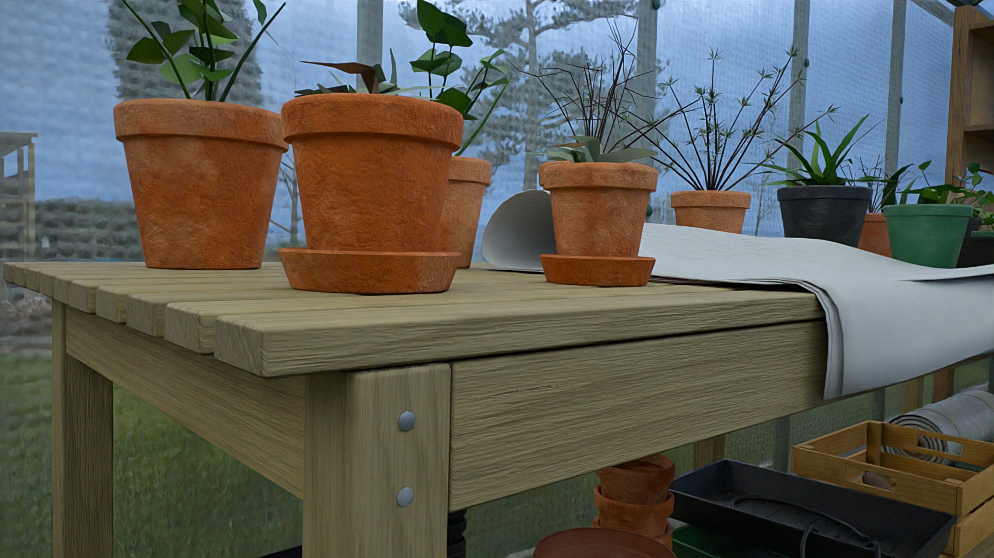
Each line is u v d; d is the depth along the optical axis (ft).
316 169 1.329
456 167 2.533
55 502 2.291
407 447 0.926
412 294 1.391
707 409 1.399
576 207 1.765
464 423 0.995
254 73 54.038
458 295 1.334
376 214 1.324
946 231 3.180
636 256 1.824
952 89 7.596
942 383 7.706
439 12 2.388
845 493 3.785
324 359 0.840
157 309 1.083
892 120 7.307
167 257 2.015
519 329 1.045
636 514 3.097
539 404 1.090
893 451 5.713
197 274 1.799
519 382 1.060
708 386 1.396
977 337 2.026
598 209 1.745
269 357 0.796
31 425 9.764
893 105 7.298
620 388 1.217
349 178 1.308
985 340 2.041
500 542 6.520
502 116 78.700
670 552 2.169
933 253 3.208
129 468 8.202
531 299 1.333
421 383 0.934
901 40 7.238
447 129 1.362
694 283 1.913
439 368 0.954
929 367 1.805
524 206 2.618
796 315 1.605
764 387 1.541
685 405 1.348
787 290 1.780
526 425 1.075
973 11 7.535
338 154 1.303
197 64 2.038
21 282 1.965
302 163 1.356
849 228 4.364
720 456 4.733
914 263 3.255
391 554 0.918
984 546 4.303
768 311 1.521
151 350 1.541
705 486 4.081
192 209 1.985
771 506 3.941
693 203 3.800
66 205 65.379
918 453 5.550
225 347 0.871
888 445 5.414
